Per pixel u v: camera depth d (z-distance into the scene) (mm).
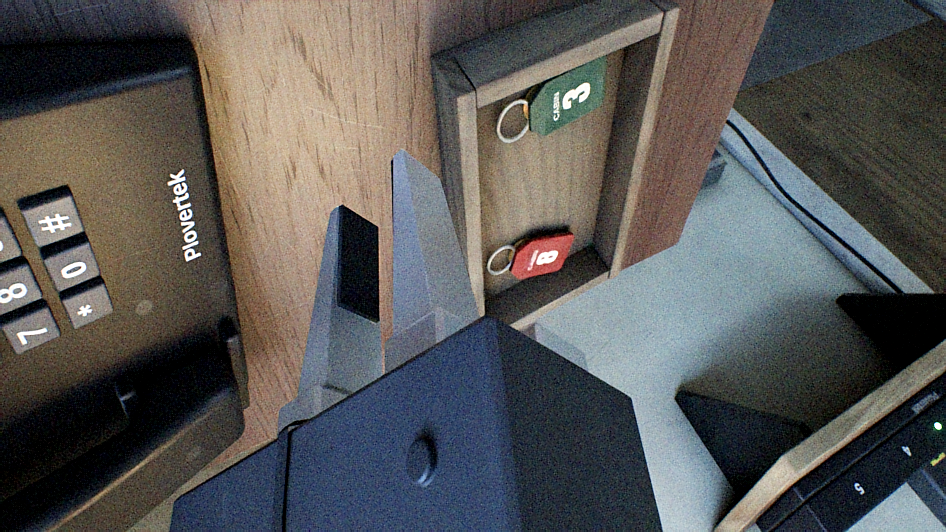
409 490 88
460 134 264
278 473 114
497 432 80
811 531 571
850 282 943
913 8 1557
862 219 1037
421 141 301
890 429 622
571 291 418
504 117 311
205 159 225
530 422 86
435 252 144
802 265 962
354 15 239
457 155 278
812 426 781
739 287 928
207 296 265
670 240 523
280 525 108
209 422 266
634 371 824
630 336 861
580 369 110
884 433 619
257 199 273
